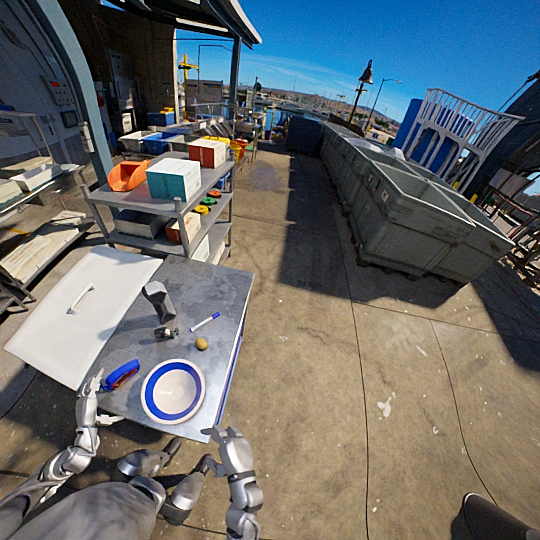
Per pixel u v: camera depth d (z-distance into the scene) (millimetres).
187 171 847
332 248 2731
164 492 460
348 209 3340
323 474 1036
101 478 811
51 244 1627
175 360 586
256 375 1440
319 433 1216
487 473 1021
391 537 782
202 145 1193
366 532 788
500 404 1389
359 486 979
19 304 1288
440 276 2652
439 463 1051
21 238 1952
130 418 502
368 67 6300
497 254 1973
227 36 3938
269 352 1581
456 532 831
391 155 3824
